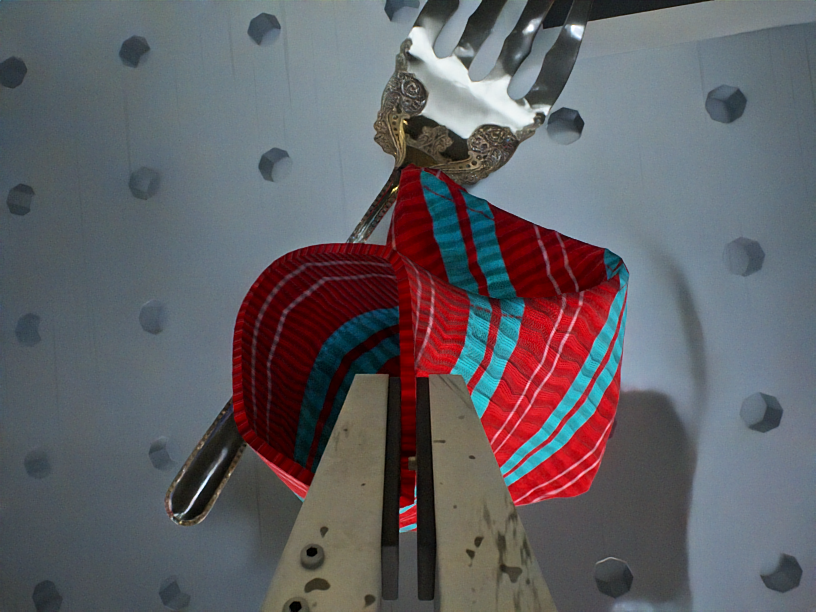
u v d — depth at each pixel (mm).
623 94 204
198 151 225
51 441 230
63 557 228
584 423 174
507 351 132
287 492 216
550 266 200
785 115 196
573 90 206
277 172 233
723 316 197
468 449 83
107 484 226
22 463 231
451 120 211
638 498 199
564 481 186
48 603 234
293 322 136
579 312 154
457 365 116
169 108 227
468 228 192
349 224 216
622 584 205
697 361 198
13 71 244
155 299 225
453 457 81
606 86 204
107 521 225
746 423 206
